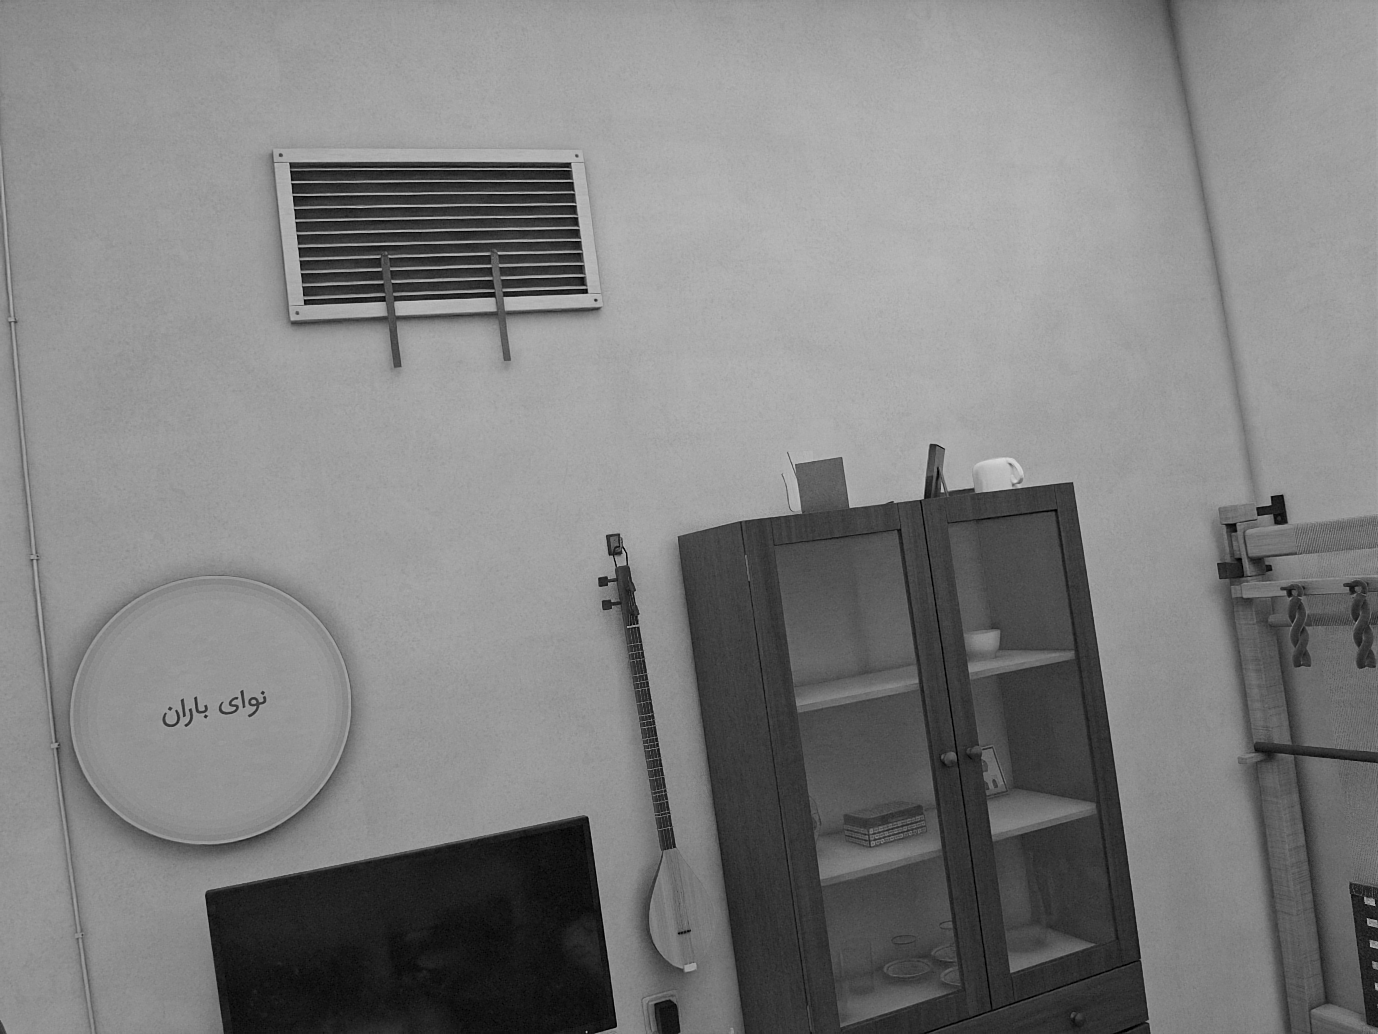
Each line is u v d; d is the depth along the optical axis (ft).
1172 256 10.309
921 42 9.516
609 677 7.980
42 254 6.918
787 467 8.648
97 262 7.031
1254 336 10.191
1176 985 9.520
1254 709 9.838
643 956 7.866
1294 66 9.455
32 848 6.581
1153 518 9.910
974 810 7.502
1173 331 10.218
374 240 7.677
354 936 6.862
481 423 7.829
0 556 6.675
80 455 6.892
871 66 9.304
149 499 7.013
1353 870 9.759
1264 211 9.929
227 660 6.920
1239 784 9.984
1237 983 9.769
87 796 6.719
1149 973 9.427
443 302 7.742
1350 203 9.134
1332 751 9.004
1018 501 7.875
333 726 7.110
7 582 6.676
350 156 7.606
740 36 8.880
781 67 8.988
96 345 6.985
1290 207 9.674
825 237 8.974
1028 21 9.974
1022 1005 7.494
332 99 7.670
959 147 9.545
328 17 7.713
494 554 7.772
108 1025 6.627
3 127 6.899
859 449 8.892
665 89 8.595
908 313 9.186
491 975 7.134
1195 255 10.418
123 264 7.087
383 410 7.595
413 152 7.767
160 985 6.755
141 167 7.179
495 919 7.179
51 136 6.998
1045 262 9.755
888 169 9.258
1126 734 9.572
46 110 7.000
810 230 8.931
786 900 7.112
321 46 7.677
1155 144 10.379
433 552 7.623
